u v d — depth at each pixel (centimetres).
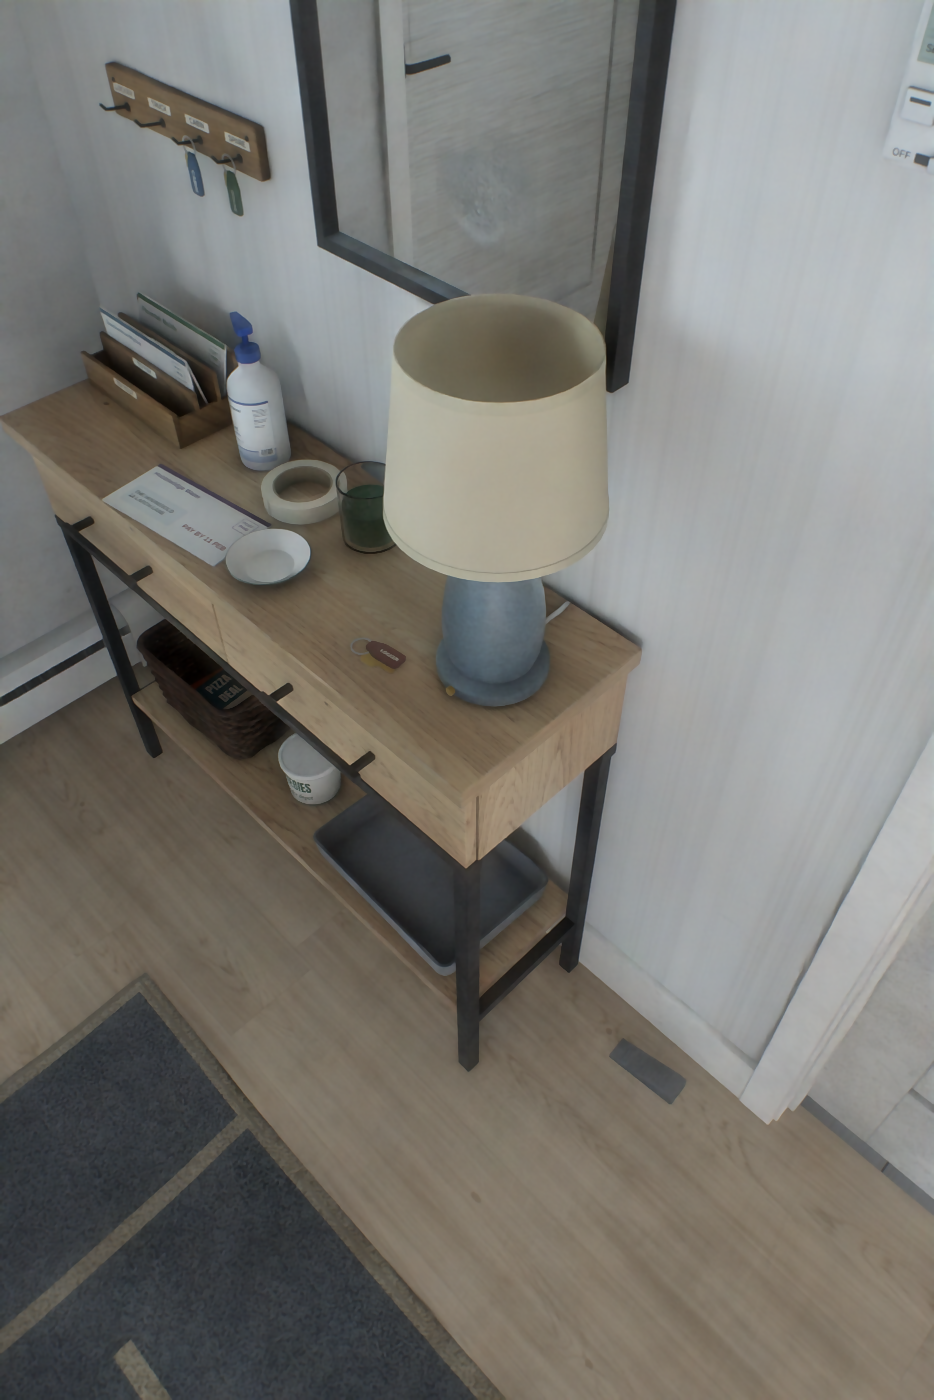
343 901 169.4
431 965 159.0
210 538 133.9
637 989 171.7
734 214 83.8
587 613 124.7
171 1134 162.7
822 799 114.6
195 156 129.5
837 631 99.8
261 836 201.0
